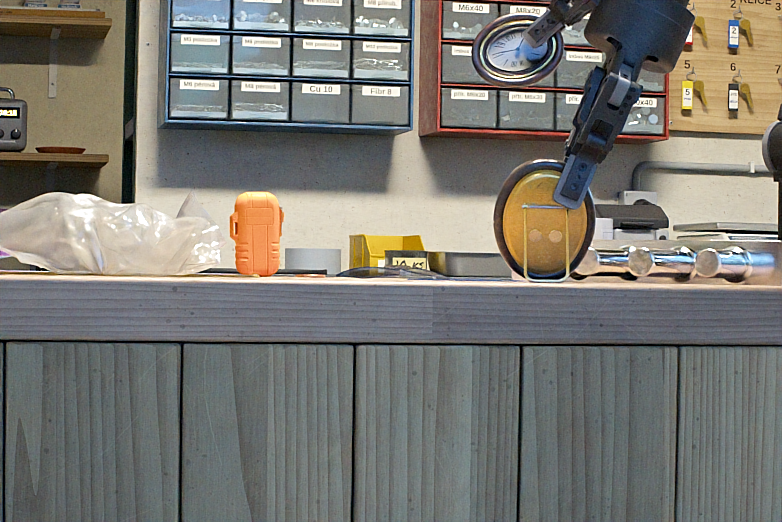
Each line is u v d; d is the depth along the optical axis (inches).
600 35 53.36
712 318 50.41
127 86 146.13
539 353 49.29
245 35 131.24
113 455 46.73
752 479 50.75
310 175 136.90
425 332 48.55
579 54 135.44
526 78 73.30
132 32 146.17
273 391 47.66
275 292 47.63
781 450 50.95
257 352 47.56
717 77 143.50
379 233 138.14
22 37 205.78
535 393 49.28
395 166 138.37
